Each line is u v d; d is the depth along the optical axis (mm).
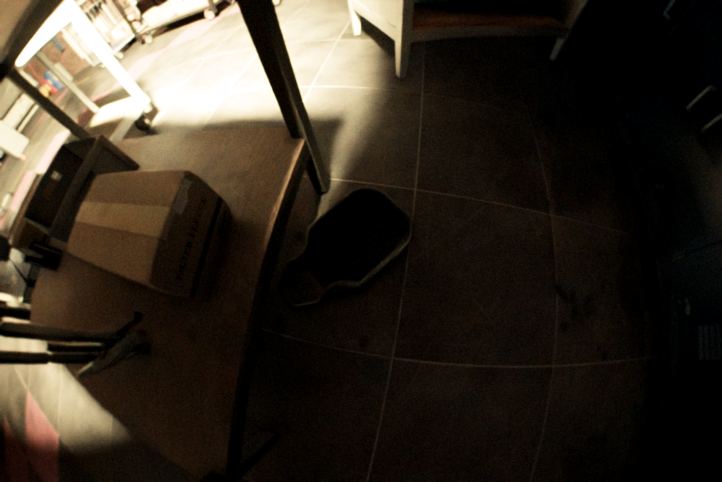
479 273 647
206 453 289
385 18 775
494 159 783
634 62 562
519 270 641
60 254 451
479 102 895
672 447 247
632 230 653
